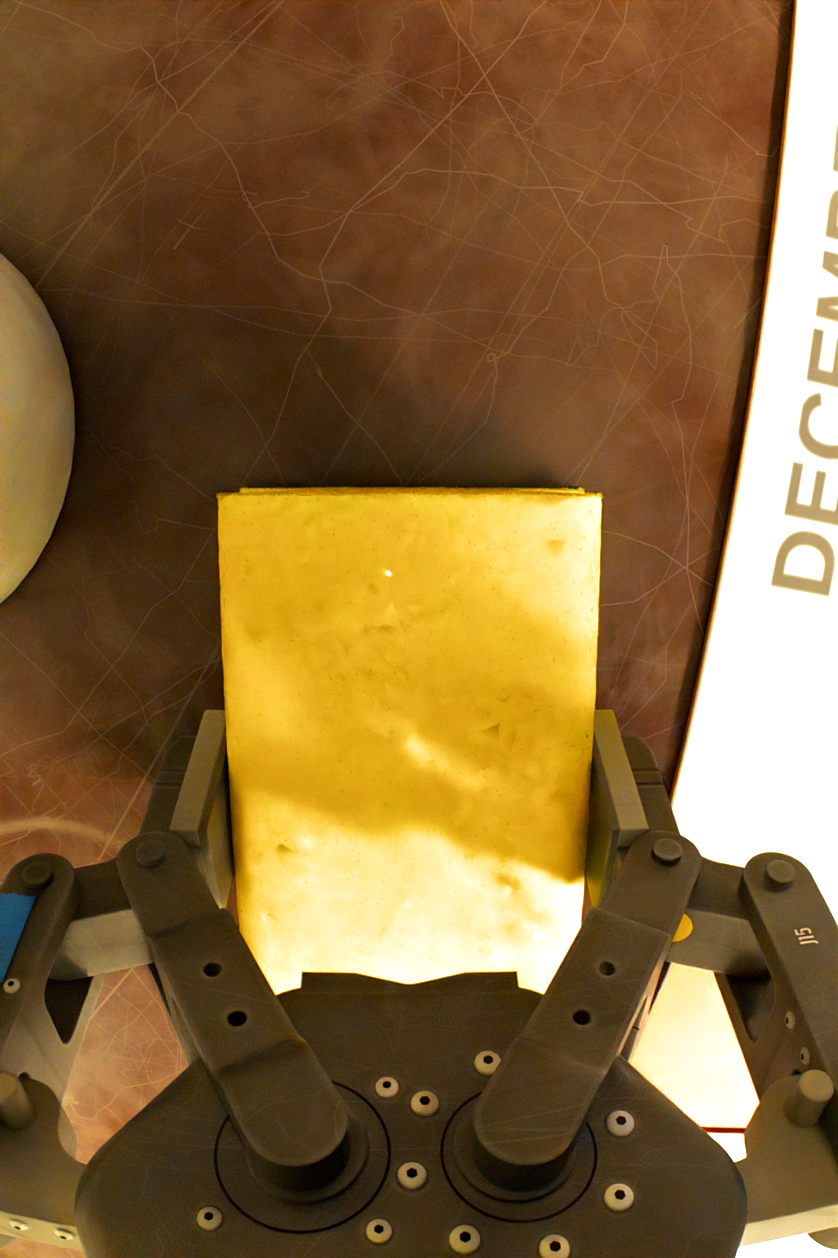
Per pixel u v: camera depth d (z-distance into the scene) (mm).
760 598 196
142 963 143
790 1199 96
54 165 181
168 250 185
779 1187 98
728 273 186
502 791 159
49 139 180
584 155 181
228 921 123
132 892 133
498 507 150
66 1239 94
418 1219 91
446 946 165
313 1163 89
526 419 192
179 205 184
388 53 177
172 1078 224
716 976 147
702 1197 92
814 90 174
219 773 160
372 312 188
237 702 157
